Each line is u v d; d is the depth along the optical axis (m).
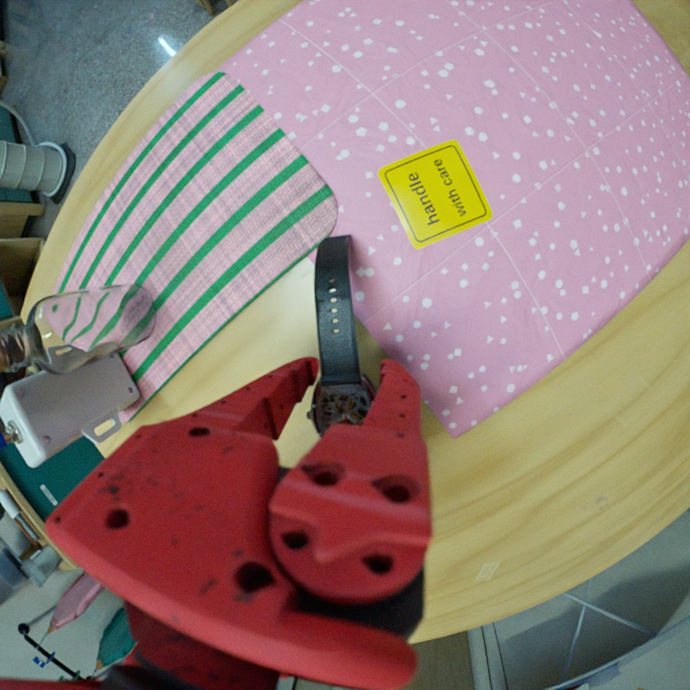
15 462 0.574
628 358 0.128
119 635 0.587
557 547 0.175
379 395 0.080
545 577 0.188
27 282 1.157
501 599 0.202
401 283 0.136
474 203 0.120
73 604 0.518
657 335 0.121
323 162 0.124
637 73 0.076
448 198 0.121
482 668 0.979
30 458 0.094
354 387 0.106
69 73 0.836
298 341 0.151
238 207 0.133
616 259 0.115
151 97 0.119
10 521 0.625
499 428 0.150
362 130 0.117
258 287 0.144
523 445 0.152
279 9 0.097
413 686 0.684
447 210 0.123
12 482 0.522
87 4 0.647
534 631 1.014
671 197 0.097
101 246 0.148
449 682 0.816
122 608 0.789
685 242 0.102
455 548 0.182
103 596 0.797
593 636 0.747
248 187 0.130
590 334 0.129
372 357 0.148
